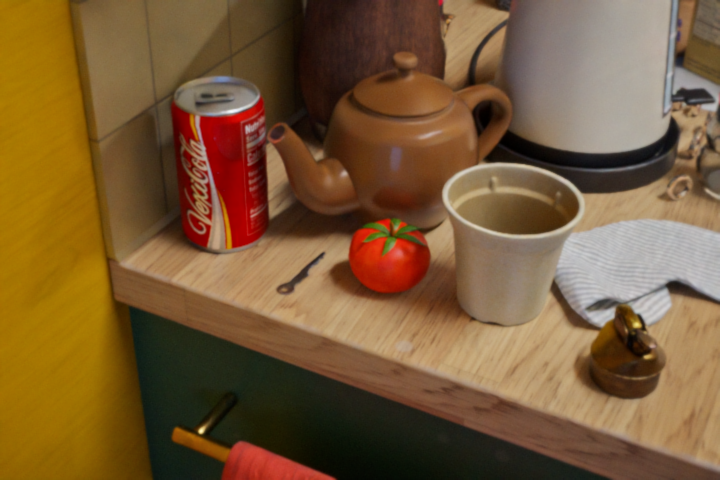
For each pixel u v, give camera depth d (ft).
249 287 2.421
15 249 2.204
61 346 2.442
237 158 2.390
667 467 2.019
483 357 2.224
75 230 2.372
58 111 2.209
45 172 2.224
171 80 2.503
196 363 2.635
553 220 2.341
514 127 2.854
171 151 2.586
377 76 2.536
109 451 2.757
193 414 2.751
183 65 2.531
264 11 2.807
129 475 2.884
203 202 2.448
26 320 2.300
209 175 2.401
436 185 2.469
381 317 2.335
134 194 2.492
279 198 2.756
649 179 2.834
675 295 2.424
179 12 2.456
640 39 2.642
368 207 2.520
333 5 2.728
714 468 1.970
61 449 2.555
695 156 2.983
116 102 2.333
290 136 2.370
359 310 2.355
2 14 1.987
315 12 2.787
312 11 2.801
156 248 2.549
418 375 2.211
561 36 2.653
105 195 2.394
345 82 2.796
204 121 2.329
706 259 2.525
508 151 2.846
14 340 2.282
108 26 2.236
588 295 2.305
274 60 2.929
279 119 3.051
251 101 2.398
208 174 2.400
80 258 2.417
